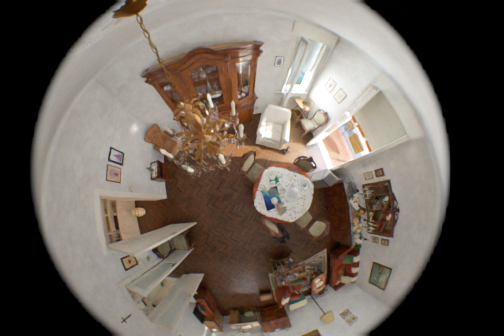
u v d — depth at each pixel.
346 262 1.585
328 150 3.113
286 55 1.436
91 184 0.673
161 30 0.480
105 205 1.595
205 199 2.803
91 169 0.702
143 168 2.100
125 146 1.555
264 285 2.100
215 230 2.598
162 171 2.544
